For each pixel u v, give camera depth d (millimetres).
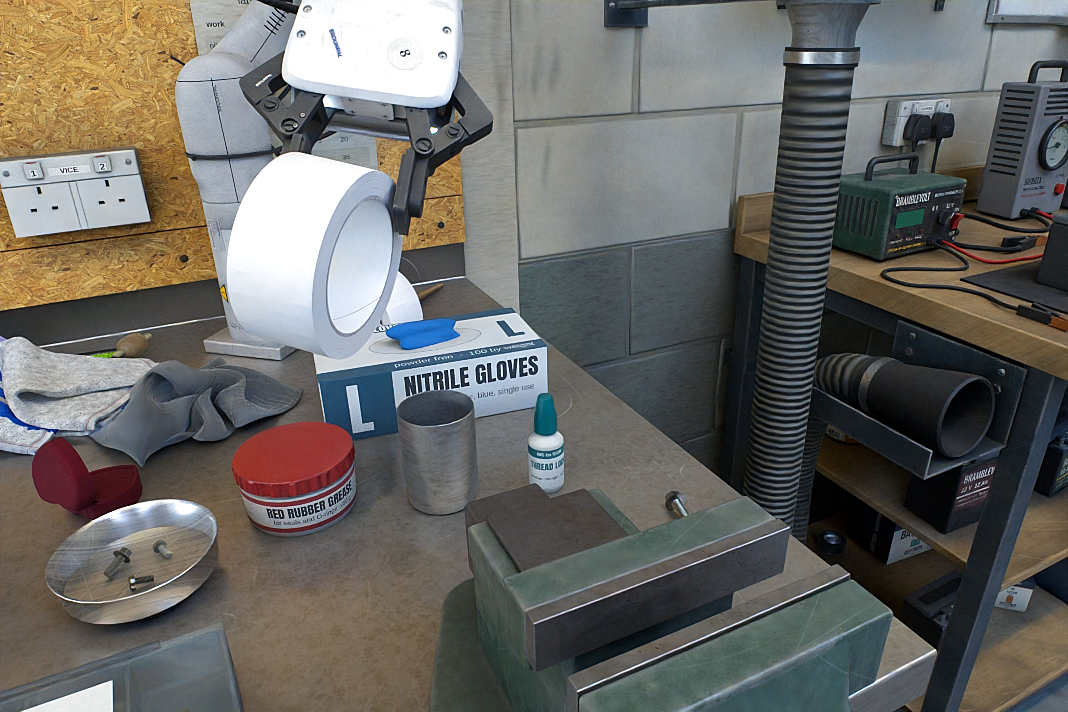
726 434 1530
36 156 814
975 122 1569
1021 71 1575
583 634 278
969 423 948
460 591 481
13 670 441
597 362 1357
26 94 805
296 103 408
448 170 1057
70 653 454
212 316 1003
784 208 850
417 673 438
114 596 483
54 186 817
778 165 849
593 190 1216
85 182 830
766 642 254
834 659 256
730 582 307
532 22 1065
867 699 424
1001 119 1384
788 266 867
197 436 682
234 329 881
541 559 371
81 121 838
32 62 796
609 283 1302
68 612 467
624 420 718
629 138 1209
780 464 966
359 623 476
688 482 618
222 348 883
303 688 428
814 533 1710
